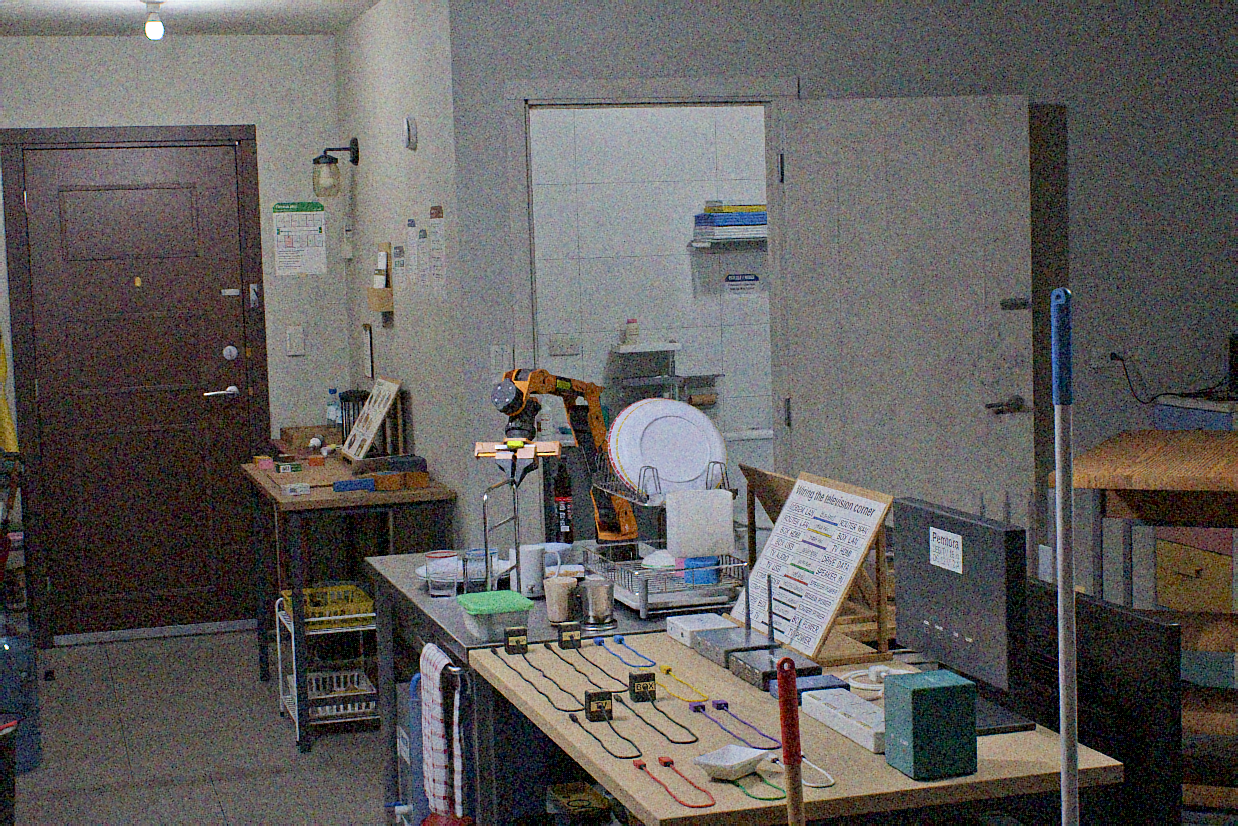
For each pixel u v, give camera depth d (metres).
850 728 3.027
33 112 7.888
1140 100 6.702
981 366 6.428
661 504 4.061
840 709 3.090
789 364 6.363
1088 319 6.708
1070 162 6.645
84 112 7.943
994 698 3.457
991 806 2.837
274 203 8.181
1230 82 6.795
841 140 6.299
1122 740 3.104
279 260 8.204
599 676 3.538
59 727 6.700
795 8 6.329
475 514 6.155
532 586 4.352
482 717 3.886
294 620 6.211
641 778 2.860
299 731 6.248
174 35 8.017
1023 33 6.561
